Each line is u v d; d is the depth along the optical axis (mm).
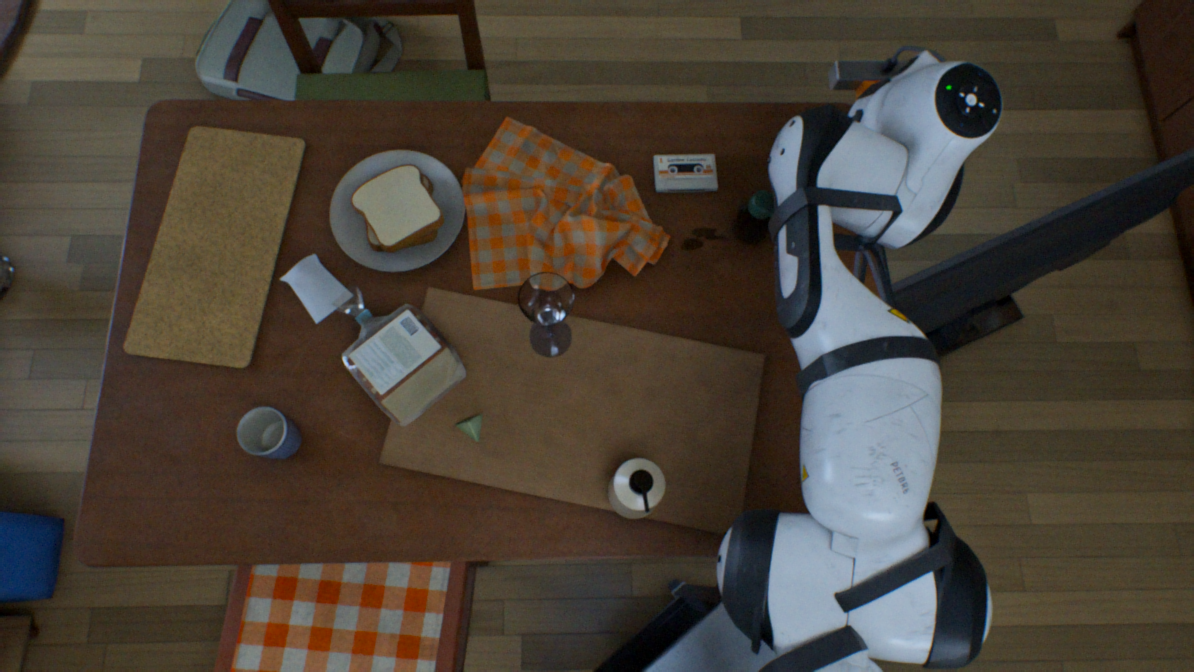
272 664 1287
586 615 1732
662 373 1162
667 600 1746
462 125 1273
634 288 1204
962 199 2047
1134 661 1740
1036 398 1903
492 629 1718
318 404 1139
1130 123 2127
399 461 1115
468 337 1169
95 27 2112
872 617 596
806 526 640
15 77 2062
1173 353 1946
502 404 1142
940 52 2172
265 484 1105
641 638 1528
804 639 611
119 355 1150
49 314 1886
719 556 661
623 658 1504
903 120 742
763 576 622
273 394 1141
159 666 1677
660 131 1281
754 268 1219
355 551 1083
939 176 728
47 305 1892
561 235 1200
